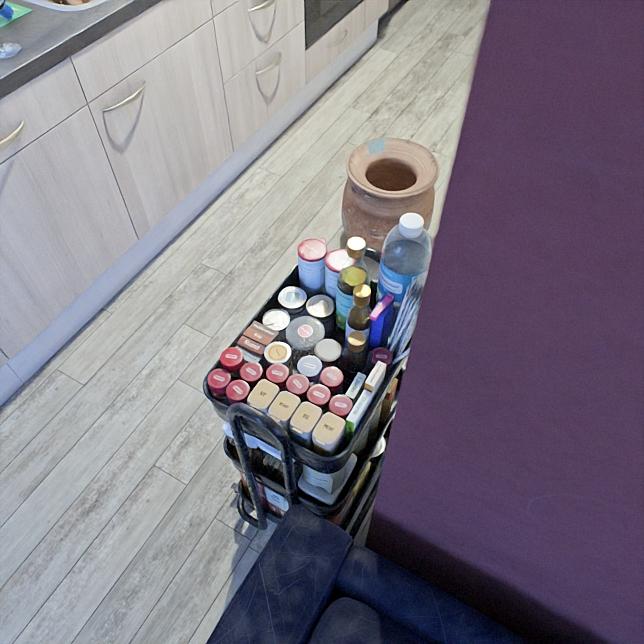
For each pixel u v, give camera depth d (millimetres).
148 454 1723
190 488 1657
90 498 1640
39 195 1557
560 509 643
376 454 1511
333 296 1157
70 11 1524
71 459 1714
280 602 851
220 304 2080
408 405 651
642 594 689
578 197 352
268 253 2237
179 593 1485
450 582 1047
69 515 1611
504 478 658
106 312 2059
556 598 839
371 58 3149
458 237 426
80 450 1732
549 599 856
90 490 1655
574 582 766
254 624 833
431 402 619
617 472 536
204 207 2395
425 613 844
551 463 584
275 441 991
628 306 392
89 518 1605
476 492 722
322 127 2752
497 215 393
